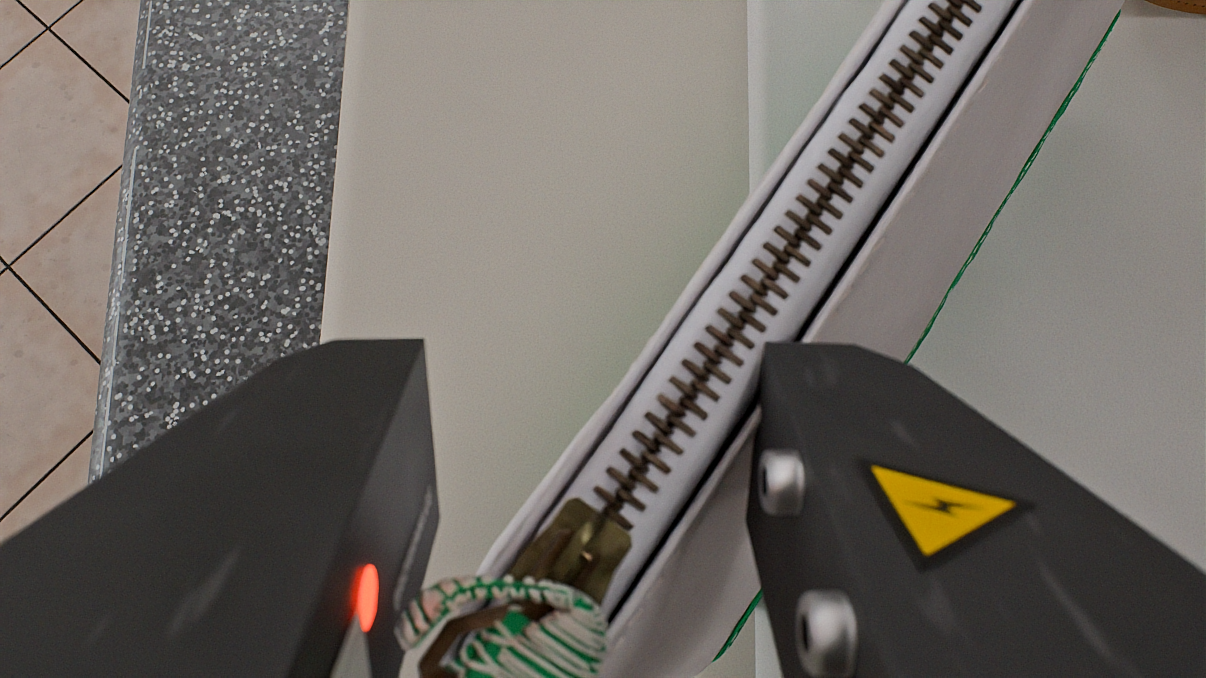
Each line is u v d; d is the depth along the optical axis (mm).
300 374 88
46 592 60
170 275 310
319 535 65
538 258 285
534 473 264
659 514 92
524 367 274
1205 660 56
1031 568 63
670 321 101
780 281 98
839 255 101
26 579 61
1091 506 70
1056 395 262
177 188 321
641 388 97
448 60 311
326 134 324
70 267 1294
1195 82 291
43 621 57
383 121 305
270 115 328
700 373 95
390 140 302
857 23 306
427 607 78
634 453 93
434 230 291
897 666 54
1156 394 260
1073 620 58
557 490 96
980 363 266
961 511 68
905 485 71
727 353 95
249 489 70
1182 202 278
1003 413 261
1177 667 55
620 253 284
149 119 331
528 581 81
